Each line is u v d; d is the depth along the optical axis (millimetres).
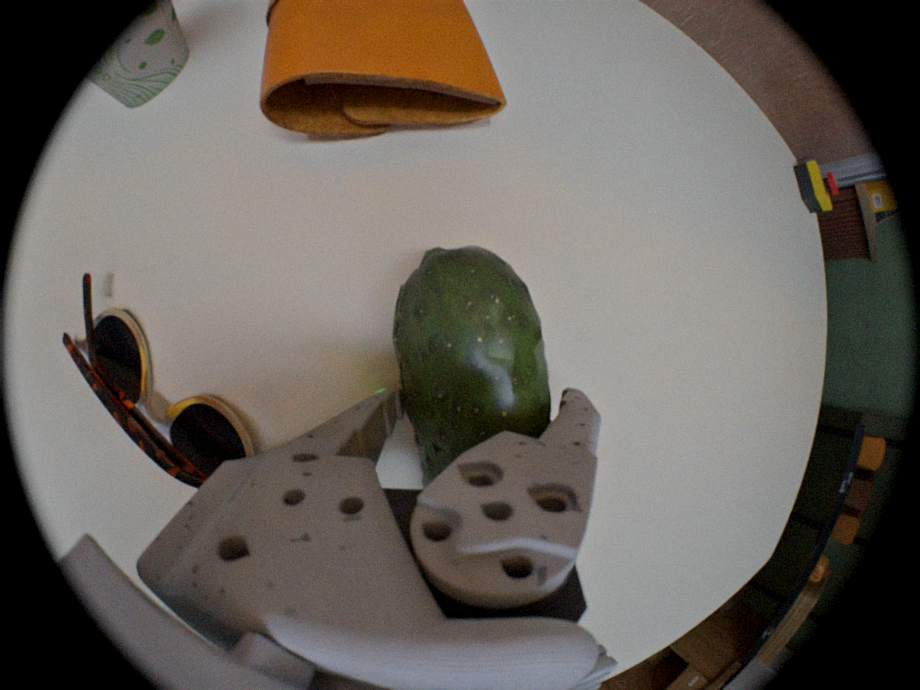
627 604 172
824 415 637
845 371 559
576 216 139
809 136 202
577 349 141
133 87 57
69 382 74
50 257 62
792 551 584
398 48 76
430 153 120
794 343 230
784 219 223
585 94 140
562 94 136
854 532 250
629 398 151
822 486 560
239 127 97
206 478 79
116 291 85
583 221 140
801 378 247
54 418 67
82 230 72
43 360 64
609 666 140
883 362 362
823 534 346
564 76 136
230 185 99
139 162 81
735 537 219
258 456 58
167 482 95
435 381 86
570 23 137
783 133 242
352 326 117
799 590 329
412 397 94
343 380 116
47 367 65
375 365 119
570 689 132
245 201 102
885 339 355
